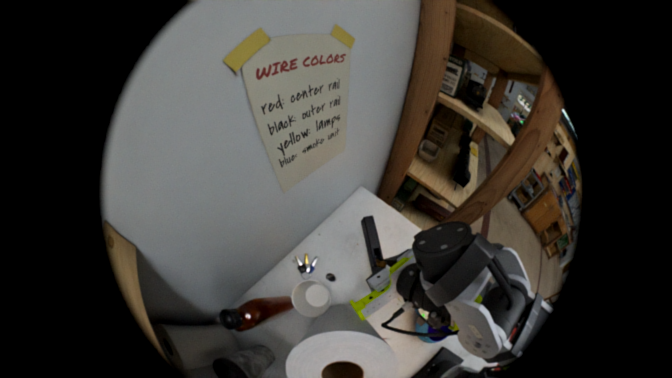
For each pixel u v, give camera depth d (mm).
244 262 236
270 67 100
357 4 86
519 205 1419
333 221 426
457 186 553
